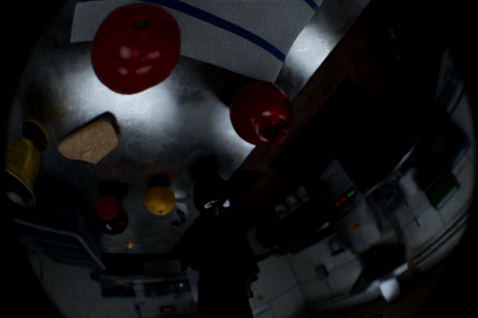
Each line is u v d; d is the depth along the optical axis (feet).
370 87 5.524
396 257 5.039
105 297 4.011
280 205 11.197
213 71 0.689
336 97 5.390
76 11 0.228
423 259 3.953
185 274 5.507
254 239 11.562
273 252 8.640
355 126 7.479
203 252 0.565
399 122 5.588
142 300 5.085
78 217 0.836
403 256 4.464
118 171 0.899
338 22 0.611
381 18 2.202
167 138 0.873
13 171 0.213
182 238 8.805
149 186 1.110
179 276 5.313
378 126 7.899
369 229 5.998
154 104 0.700
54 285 2.546
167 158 0.980
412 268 4.359
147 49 0.309
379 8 2.227
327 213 7.892
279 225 12.575
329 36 0.678
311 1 0.505
